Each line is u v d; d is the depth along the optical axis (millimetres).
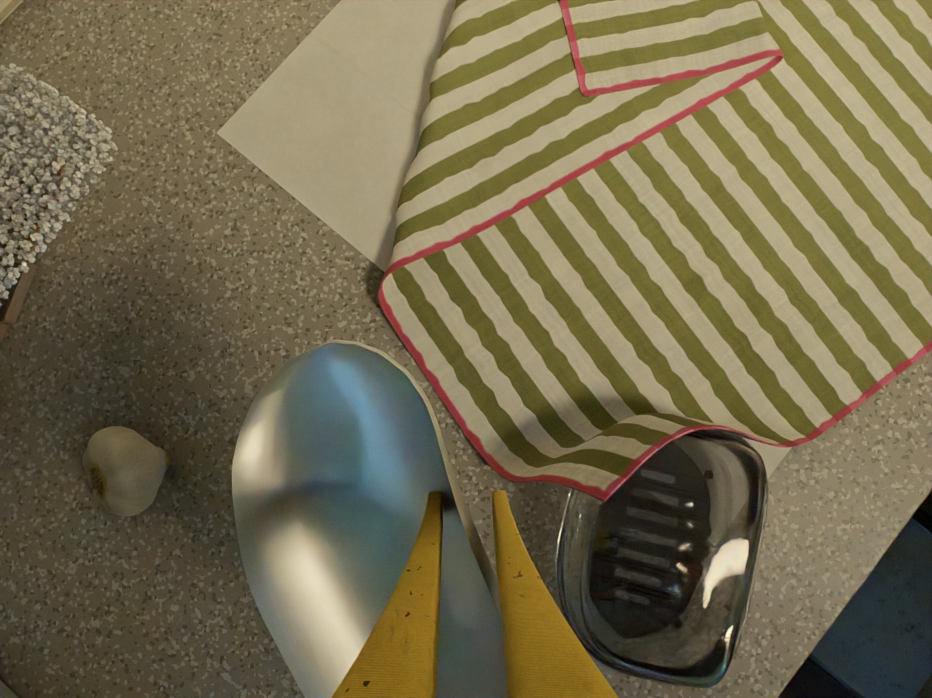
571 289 371
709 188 377
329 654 199
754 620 342
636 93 387
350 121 395
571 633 124
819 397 356
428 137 378
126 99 404
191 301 382
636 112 385
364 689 110
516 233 378
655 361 363
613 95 387
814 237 370
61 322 383
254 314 379
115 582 359
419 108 394
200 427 370
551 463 329
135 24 412
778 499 351
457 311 372
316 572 200
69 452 371
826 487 350
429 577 142
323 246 383
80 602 358
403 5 405
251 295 381
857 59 386
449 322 371
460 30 386
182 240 388
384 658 117
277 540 195
